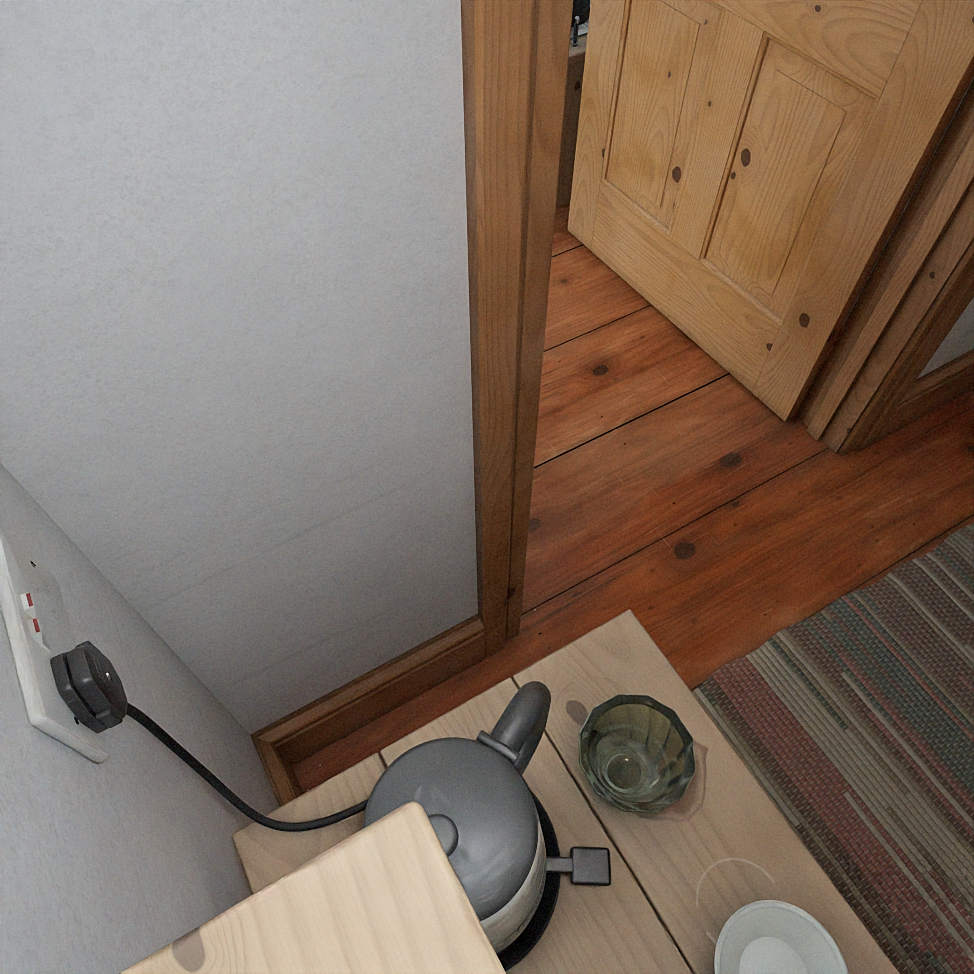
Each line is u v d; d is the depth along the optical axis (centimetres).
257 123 49.1
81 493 64.7
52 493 63.0
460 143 58.3
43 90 41.7
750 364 174.1
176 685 82.6
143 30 42.1
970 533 157.9
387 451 82.7
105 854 42.6
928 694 139.0
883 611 148.1
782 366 165.8
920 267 130.4
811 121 131.9
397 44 50.0
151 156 47.3
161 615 83.6
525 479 101.3
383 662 125.2
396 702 135.9
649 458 169.0
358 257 61.3
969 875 122.6
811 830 126.3
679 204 168.9
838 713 137.1
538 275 72.4
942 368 161.9
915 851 124.5
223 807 77.0
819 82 127.7
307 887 23.3
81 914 36.5
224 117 47.8
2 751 36.5
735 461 168.5
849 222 134.8
